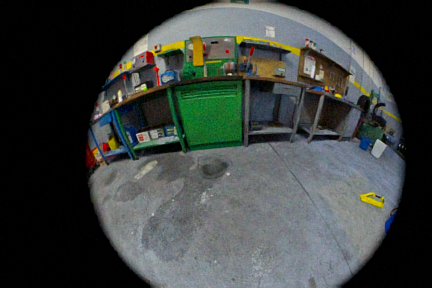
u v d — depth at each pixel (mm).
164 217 573
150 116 1291
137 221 481
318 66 1259
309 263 361
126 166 980
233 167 1057
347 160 1185
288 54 1140
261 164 1103
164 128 1196
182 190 792
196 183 867
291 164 1108
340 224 516
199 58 921
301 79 1419
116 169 901
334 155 1286
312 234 508
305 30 804
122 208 512
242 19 693
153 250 362
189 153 1260
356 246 334
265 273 353
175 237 478
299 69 1300
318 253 397
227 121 1155
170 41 688
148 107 1194
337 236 451
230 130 1232
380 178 810
